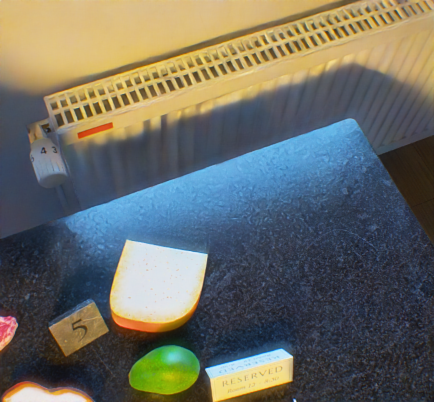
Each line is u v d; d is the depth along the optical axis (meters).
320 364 0.789
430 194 1.766
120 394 0.763
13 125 1.090
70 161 1.077
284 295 0.830
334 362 0.791
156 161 1.187
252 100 1.136
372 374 0.786
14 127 1.096
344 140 0.946
